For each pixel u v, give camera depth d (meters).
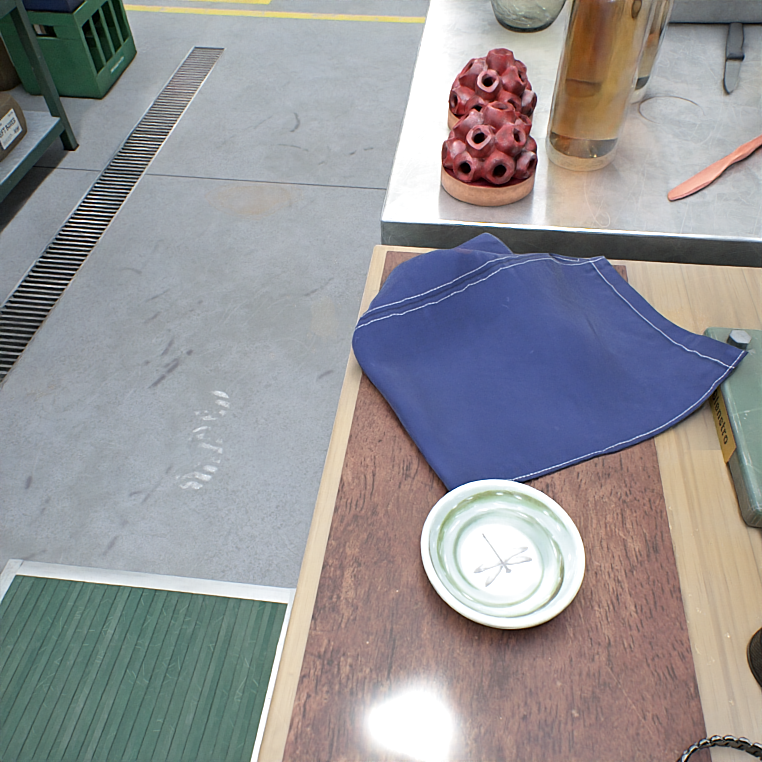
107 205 2.222
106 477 1.518
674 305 0.588
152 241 2.092
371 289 0.609
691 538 0.441
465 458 0.471
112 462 1.545
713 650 0.394
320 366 1.733
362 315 0.540
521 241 0.680
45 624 1.296
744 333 0.523
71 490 1.497
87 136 2.515
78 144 2.466
